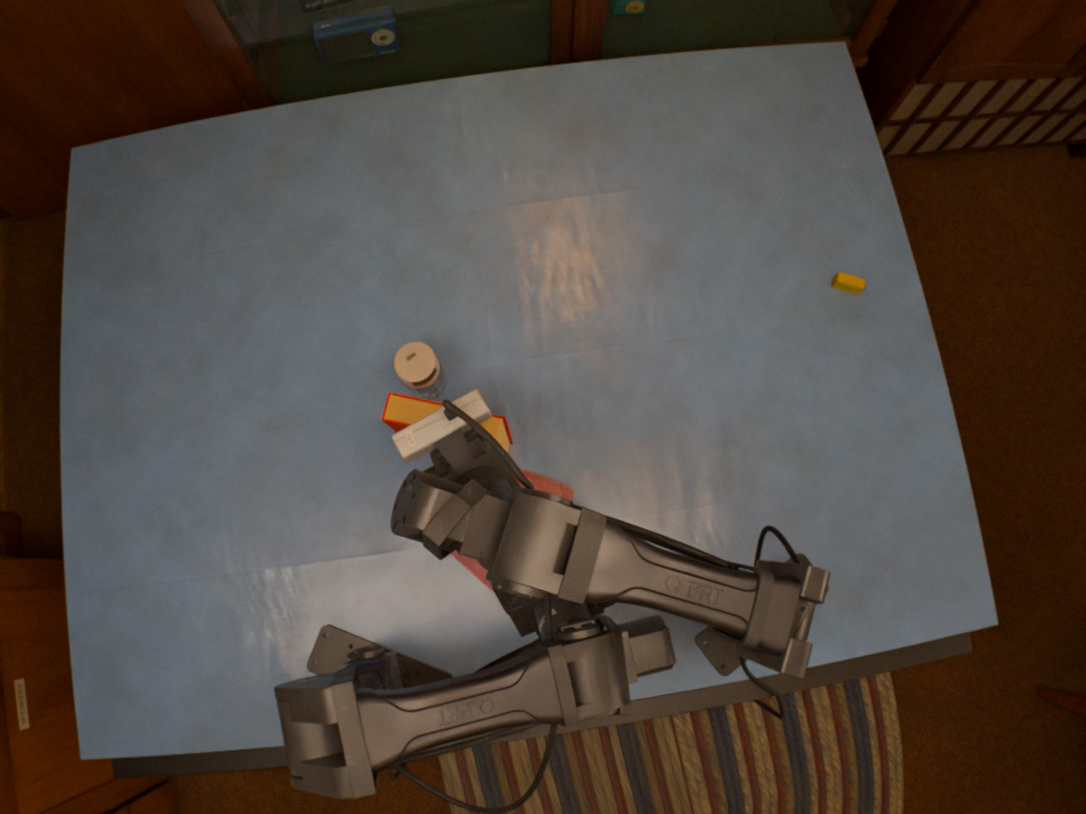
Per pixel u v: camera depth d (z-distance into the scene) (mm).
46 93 1521
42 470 1862
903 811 1698
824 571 588
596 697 635
